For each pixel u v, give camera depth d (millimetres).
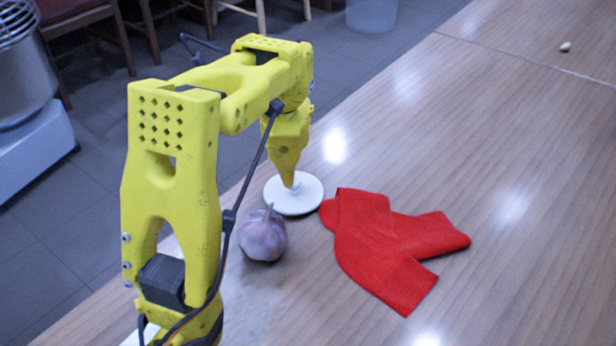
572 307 436
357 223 509
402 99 710
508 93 725
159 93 245
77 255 1531
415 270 462
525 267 471
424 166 590
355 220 512
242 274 463
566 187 562
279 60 351
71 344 405
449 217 524
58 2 2066
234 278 459
